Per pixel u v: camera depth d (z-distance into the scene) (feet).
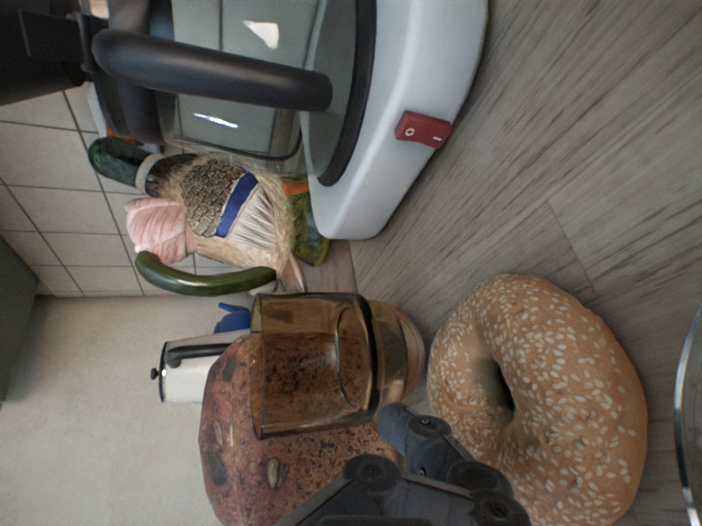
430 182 0.691
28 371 3.078
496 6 0.533
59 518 2.696
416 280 0.734
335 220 0.788
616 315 0.365
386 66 0.550
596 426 0.314
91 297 3.513
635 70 0.353
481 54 0.525
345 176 0.723
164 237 1.112
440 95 0.538
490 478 0.324
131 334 3.455
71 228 2.591
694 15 0.310
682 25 0.318
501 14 0.523
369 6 0.596
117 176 1.235
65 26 0.485
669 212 0.324
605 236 0.376
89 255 2.908
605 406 0.314
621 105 0.364
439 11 0.485
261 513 0.652
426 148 0.621
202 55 0.430
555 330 0.348
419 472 0.383
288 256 1.221
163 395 2.221
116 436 3.035
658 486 0.329
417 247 0.733
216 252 1.211
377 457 0.311
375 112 0.586
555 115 0.435
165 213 1.133
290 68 0.469
